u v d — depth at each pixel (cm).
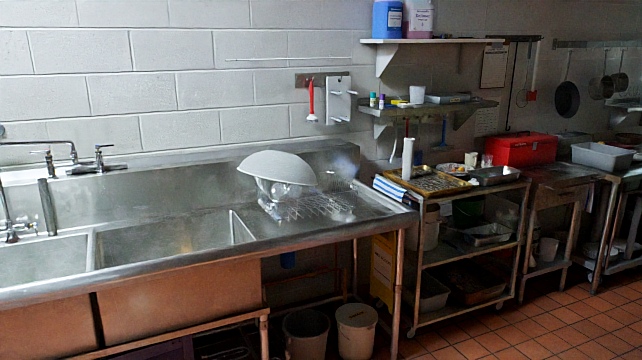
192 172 228.8
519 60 317.6
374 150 287.3
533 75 322.2
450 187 255.3
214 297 192.9
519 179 274.9
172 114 229.4
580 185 294.7
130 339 182.2
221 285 192.7
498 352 261.5
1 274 197.8
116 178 214.3
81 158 217.4
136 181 218.5
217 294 193.1
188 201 232.2
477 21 293.0
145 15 211.8
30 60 197.9
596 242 342.4
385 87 277.7
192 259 176.1
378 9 246.5
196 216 227.9
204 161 234.2
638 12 356.0
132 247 218.6
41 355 169.1
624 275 345.8
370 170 290.3
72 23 200.6
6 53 193.7
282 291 287.8
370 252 309.3
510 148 313.3
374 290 275.0
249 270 196.4
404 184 257.9
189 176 228.8
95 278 162.5
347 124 273.8
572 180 285.3
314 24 247.6
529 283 334.8
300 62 250.3
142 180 219.6
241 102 242.6
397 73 278.6
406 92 285.2
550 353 260.6
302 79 253.1
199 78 230.0
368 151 285.6
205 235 232.7
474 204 289.5
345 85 261.2
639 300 312.9
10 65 195.4
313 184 218.0
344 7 252.1
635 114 391.0
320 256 292.6
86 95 210.8
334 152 260.4
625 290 325.3
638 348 264.6
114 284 167.1
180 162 232.4
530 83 328.2
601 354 259.7
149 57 217.6
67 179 205.6
